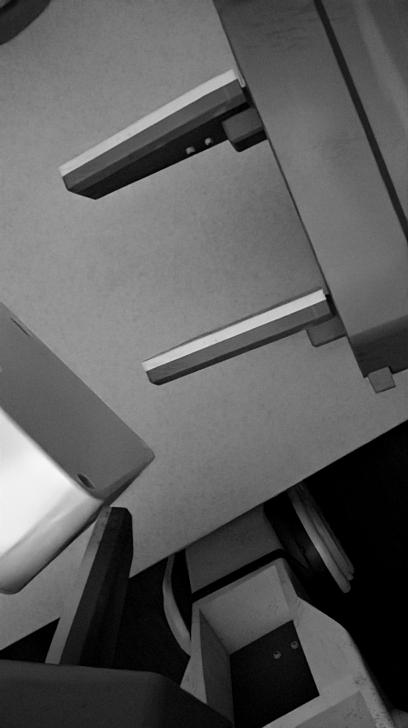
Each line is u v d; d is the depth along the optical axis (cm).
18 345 20.8
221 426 49.3
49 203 47.9
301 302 15.9
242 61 14.1
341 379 48.9
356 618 94.5
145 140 16.2
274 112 14.1
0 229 48.1
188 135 16.3
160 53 46.9
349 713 37.9
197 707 10.7
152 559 50.2
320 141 14.1
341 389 49.0
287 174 14.3
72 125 47.4
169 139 16.1
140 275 48.3
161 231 48.0
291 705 43.2
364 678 37.2
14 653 129.9
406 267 14.2
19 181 47.8
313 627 42.8
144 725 9.7
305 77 13.9
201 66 47.0
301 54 13.8
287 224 47.9
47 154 47.6
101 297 48.5
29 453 14.1
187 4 46.6
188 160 47.6
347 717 38.0
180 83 47.1
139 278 48.3
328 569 58.1
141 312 48.6
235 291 48.4
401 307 14.4
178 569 61.3
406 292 14.3
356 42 13.8
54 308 48.6
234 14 13.9
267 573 53.0
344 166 14.1
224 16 14.0
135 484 49.7
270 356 48.8
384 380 16.0
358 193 14.1
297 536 59.4
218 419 49.2
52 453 14.5
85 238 48.1
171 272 48.3
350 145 14.0
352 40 13.8
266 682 47.2
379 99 13.9
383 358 15.5
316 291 15.8
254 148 47.5
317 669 39.5
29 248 48.2
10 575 14.2
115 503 49.9
